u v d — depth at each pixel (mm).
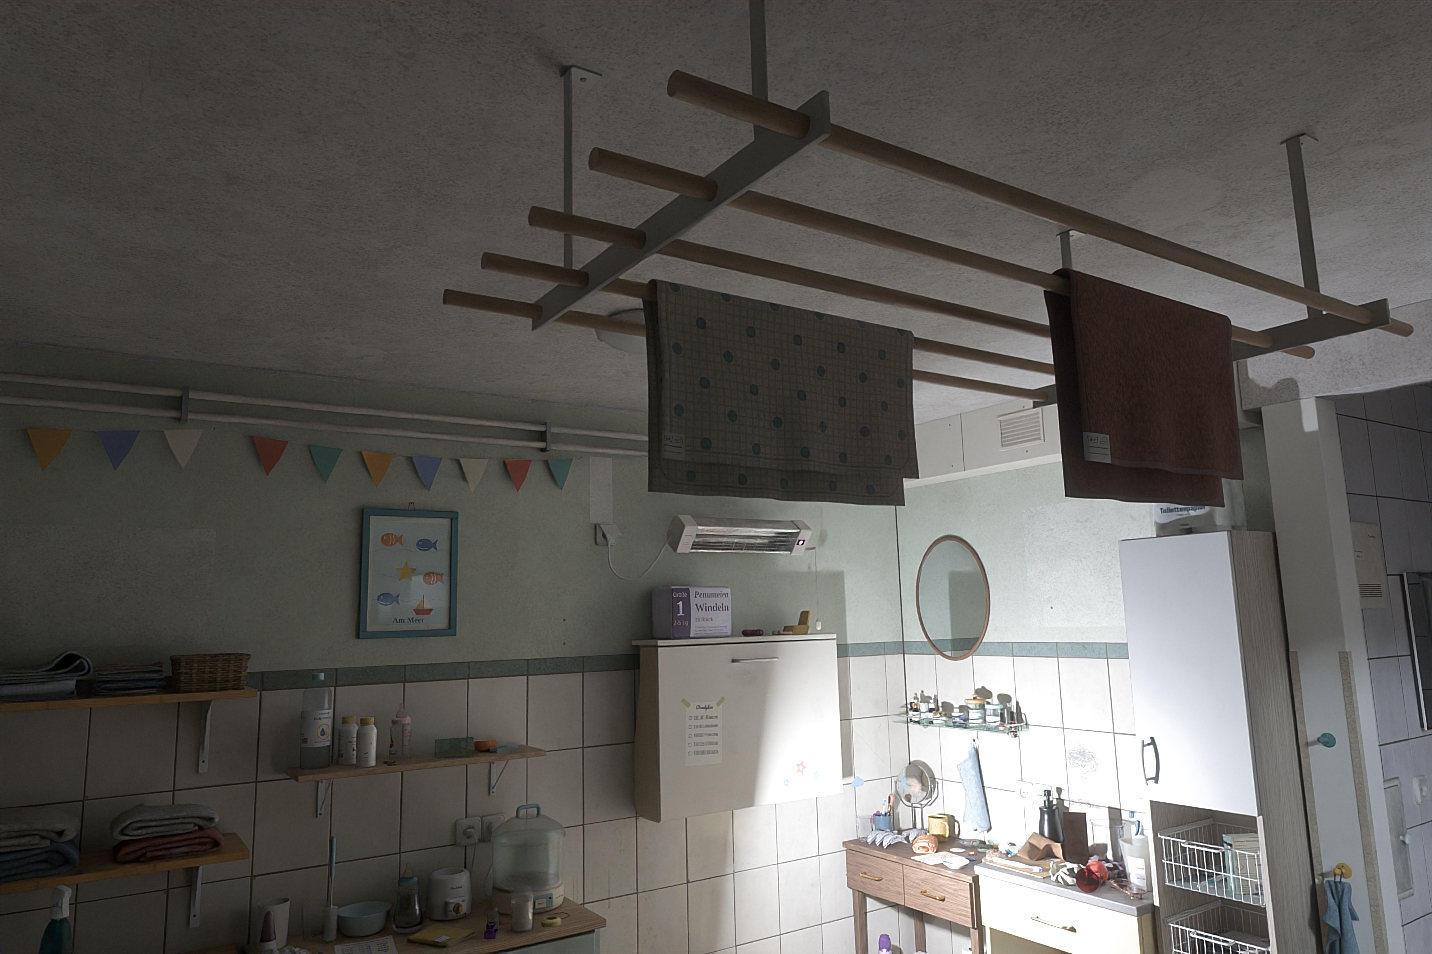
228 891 2594
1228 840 2646
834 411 1412
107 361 2614
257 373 2823
